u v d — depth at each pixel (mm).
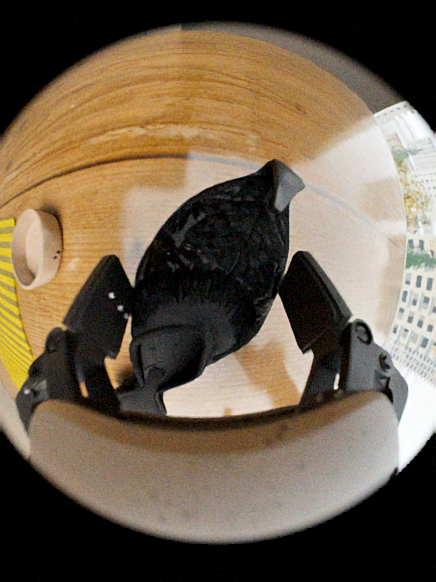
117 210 86
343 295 137
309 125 91
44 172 56
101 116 57
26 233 60
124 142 73
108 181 79
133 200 87
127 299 68
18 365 74
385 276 156
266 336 126
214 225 65
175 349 103
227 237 64
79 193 75
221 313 57
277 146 94
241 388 136
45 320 86
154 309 59
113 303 55
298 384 154
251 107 80
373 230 132
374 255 139
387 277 158
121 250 93
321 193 109
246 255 66
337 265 127
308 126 91
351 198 116
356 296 143
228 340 61
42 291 82
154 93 61
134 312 72
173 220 67
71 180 70
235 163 93
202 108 76
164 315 58
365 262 137
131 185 84
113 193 83
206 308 55
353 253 129
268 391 145
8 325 65
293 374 146
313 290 51
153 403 91
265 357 131
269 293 77
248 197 71
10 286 63
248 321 63
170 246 62
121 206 86
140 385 87
